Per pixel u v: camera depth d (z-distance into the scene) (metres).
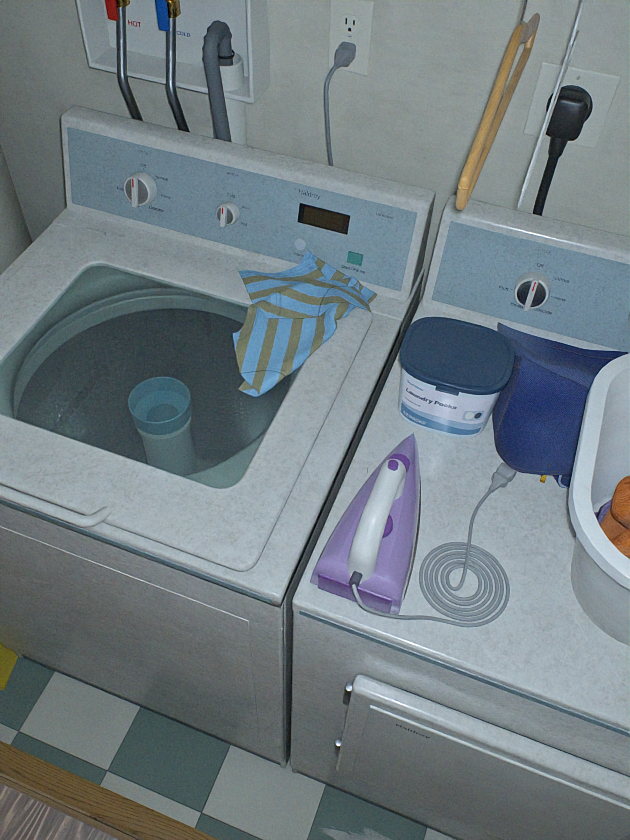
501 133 1.217
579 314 1.183
